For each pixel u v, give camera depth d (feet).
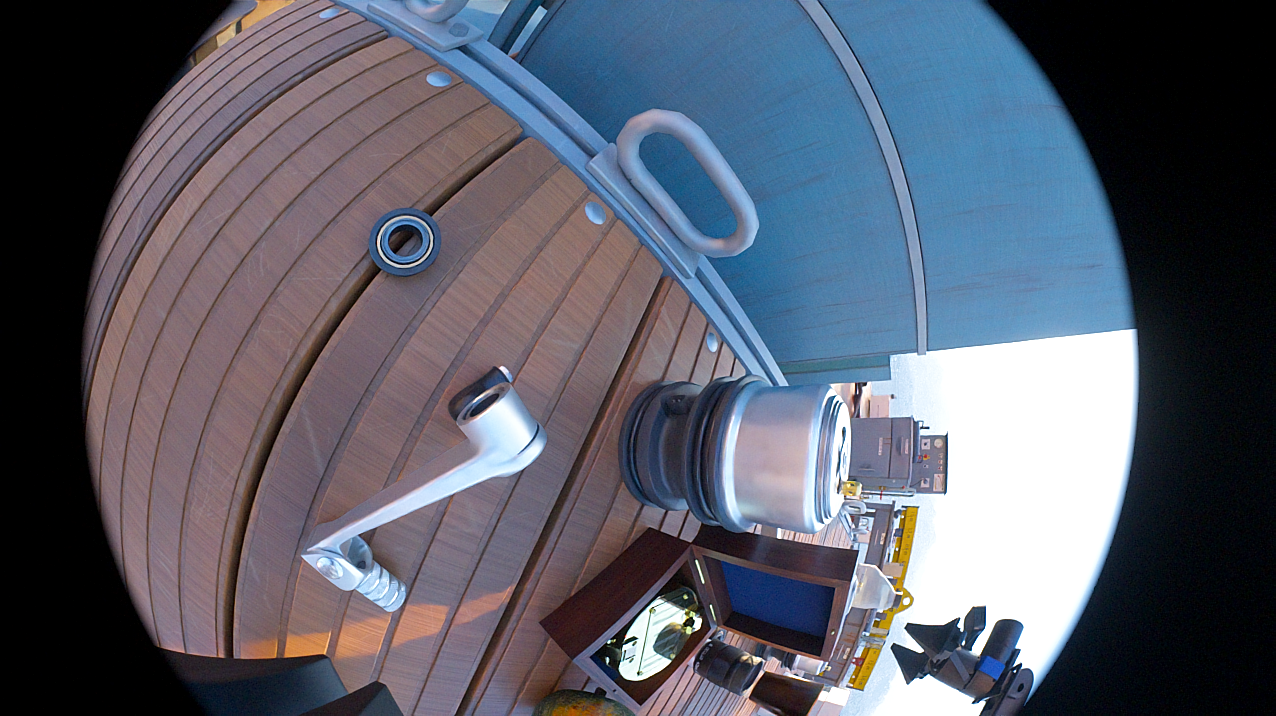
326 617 0.240
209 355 0.179
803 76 0.582
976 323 0.838
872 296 1.179
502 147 0.505
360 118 0.304
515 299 0.497
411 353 0.389
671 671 0.519
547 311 0.536
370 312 0.351
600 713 0.349
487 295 0.466
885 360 1.886
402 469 0.369
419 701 0.284
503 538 0.449
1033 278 0.419
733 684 0.507
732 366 0.925
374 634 0.282
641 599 0.463
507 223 0.491
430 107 0.385
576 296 0.574
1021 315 0.576
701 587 0.574
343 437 0.322
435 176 0.406
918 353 1.245
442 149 0.410
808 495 0.337
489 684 0.376
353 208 0.325
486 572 0.422
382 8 0.229
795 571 0.385
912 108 0.429
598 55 0.787
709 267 0.872
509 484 0.474
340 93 0.264
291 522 0.246
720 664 0.570
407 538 0.355
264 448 0.252
